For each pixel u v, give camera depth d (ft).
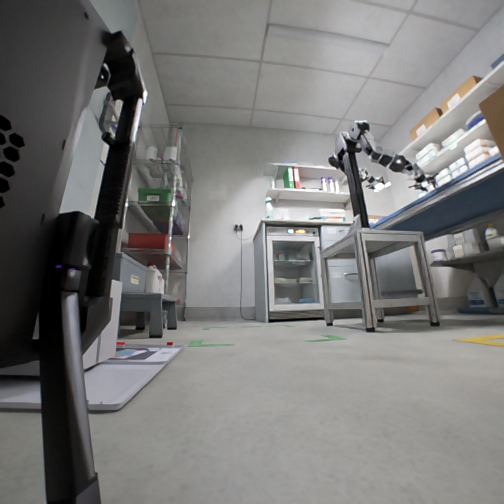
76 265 0.444
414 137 7.119
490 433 0.585
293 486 0.461
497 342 1.742
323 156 9.795
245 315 7.572
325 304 4.451
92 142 3.169
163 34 6.040
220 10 5.528
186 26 5.872
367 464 0.516
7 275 0.352
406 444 0.579
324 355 1.803
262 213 8.677
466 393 0.864
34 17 0.403
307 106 8.678
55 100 0.450
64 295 0.411
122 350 2.031
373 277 4.689
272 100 8.418
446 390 0.915
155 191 5.418
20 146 0.423
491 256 5.135
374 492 0.429
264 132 9.787
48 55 0.433
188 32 6.025
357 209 4.309
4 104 0.356
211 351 2.115
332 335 2.951
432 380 1.050
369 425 0.697
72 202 2.768
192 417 0.799
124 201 0.610
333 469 0.508
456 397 0.838
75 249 0.445
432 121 6.409
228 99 8.350
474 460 0.489
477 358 1.355
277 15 5.654
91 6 0.545
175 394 1.024
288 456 0.567
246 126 9.735
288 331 3.728
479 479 0.432
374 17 5.619
